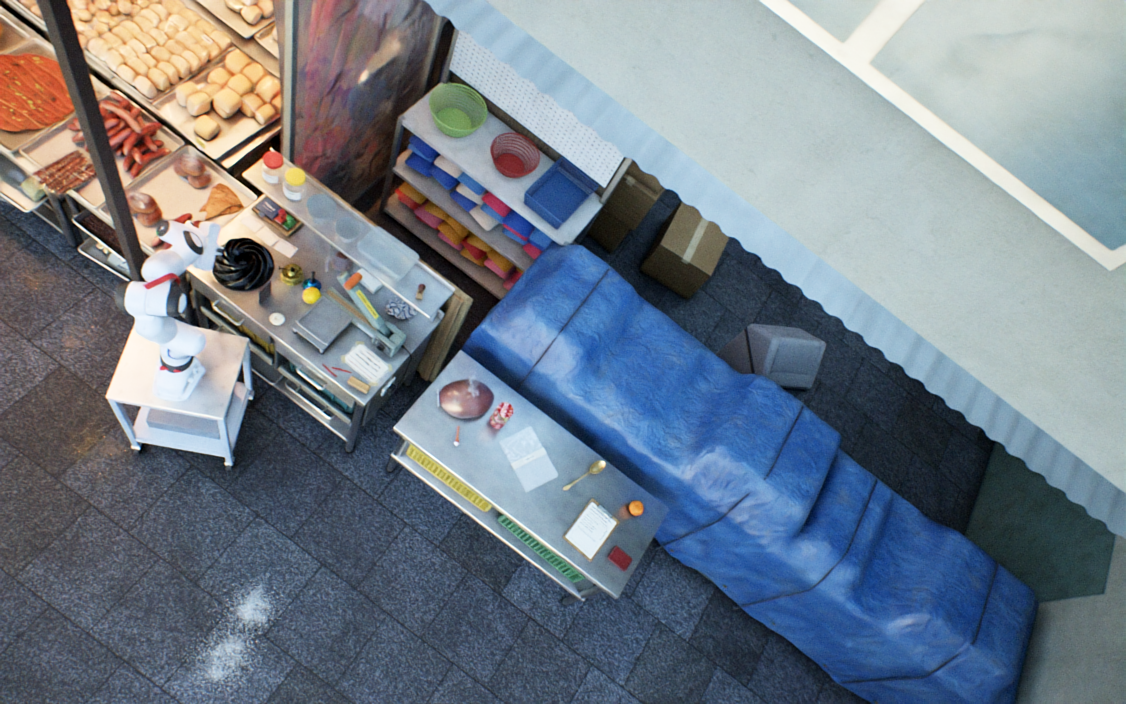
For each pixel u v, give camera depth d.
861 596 3.817
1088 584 4.021
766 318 5.426
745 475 3.647
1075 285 1.637
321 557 3.900
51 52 3.810
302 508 3.965
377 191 4.854
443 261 4.801
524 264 4.419
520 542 3.943
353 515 4.030
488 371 3.785
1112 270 1.571
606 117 2.356
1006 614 3.816
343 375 3.436
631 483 3.784
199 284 3.478
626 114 2.397
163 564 3.669
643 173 4.587
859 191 1.758
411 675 3.811
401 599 3.938
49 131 3.630
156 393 3.227
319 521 3.965
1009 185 1.518
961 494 5.344
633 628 4.251
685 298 5.269
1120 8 1.218
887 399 5.477
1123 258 1.499
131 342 3.286
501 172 4.069
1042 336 1.767
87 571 3.563
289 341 3.421
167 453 3.869
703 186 2.374
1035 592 4.305
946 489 5.320
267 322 3.425
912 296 1.884
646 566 4.419
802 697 4.395
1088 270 1.598
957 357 1.942
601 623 4.208
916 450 5.375
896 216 1.752
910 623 3.729
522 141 4.246
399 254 3.449
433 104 4.075
